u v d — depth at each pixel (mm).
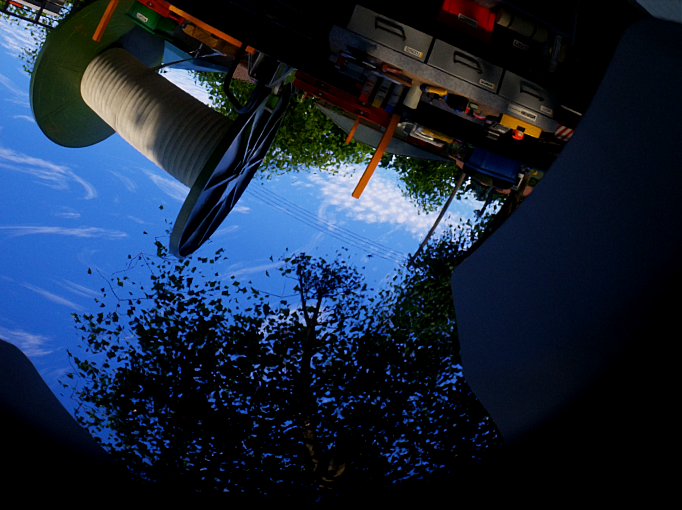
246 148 2649
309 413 1753
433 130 1806
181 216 1788
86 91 3021
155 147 2680
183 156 2594
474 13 1467
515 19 1295
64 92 2822
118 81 3003
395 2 1651
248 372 3557
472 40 1680
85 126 3291
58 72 2676
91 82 3004
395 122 1758
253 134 2943
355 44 1372
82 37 2898
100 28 2335
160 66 3437
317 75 1907
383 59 1330
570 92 2426
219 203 2763
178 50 8597
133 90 2951
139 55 4000
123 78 3047
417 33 1330
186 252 2252
